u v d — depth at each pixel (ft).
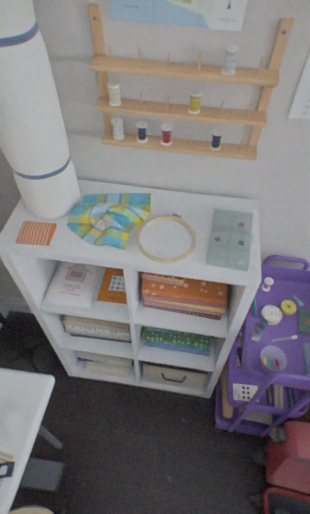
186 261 3.067
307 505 4.936
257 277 2.979
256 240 3.224
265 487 5.043
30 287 3.745
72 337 5.016
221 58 2.624
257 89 2.759
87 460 5.183
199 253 3.123
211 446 5.311
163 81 2.816
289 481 4.762
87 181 3.667
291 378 3.259
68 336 5.025
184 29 2.516
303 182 3.379
